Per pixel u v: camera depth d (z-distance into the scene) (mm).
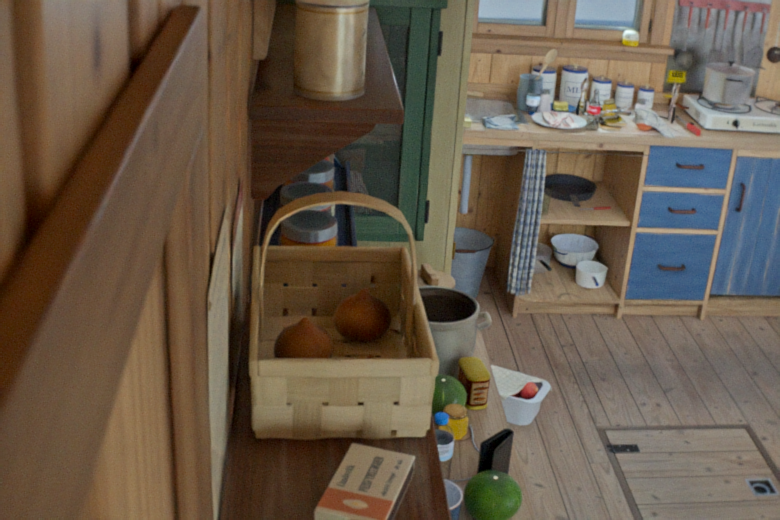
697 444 3746
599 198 4702
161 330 554
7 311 233
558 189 4761
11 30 266
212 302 857
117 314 323
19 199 273
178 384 581
